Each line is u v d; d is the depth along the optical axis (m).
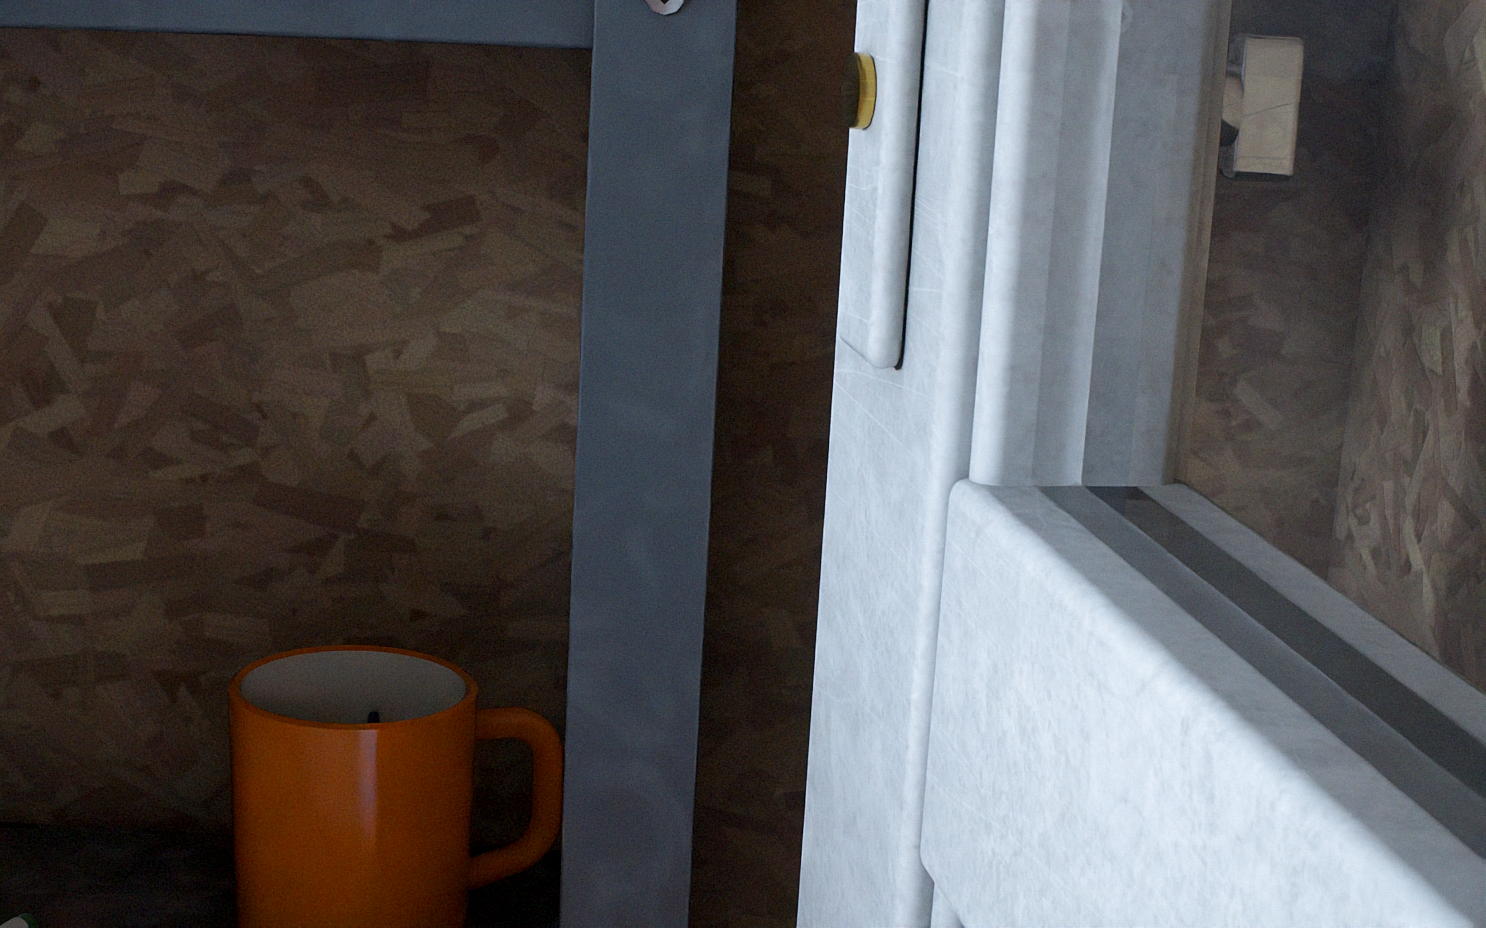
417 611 0.907
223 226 0.868
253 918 0.792
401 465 0.892
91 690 0.913
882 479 0.549
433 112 0.859
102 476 0.891
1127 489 0.505
